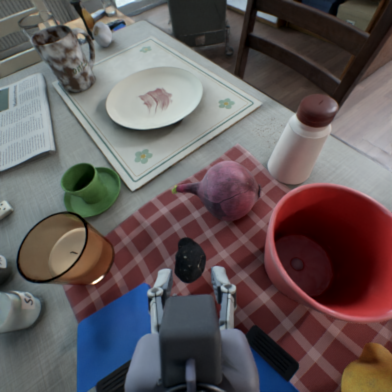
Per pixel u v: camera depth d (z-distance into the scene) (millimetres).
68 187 288
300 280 227
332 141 328
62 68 405
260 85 1578
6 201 322
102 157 356
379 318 134
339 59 1646
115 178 328
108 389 171
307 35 1865
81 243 240
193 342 72
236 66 767
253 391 79
